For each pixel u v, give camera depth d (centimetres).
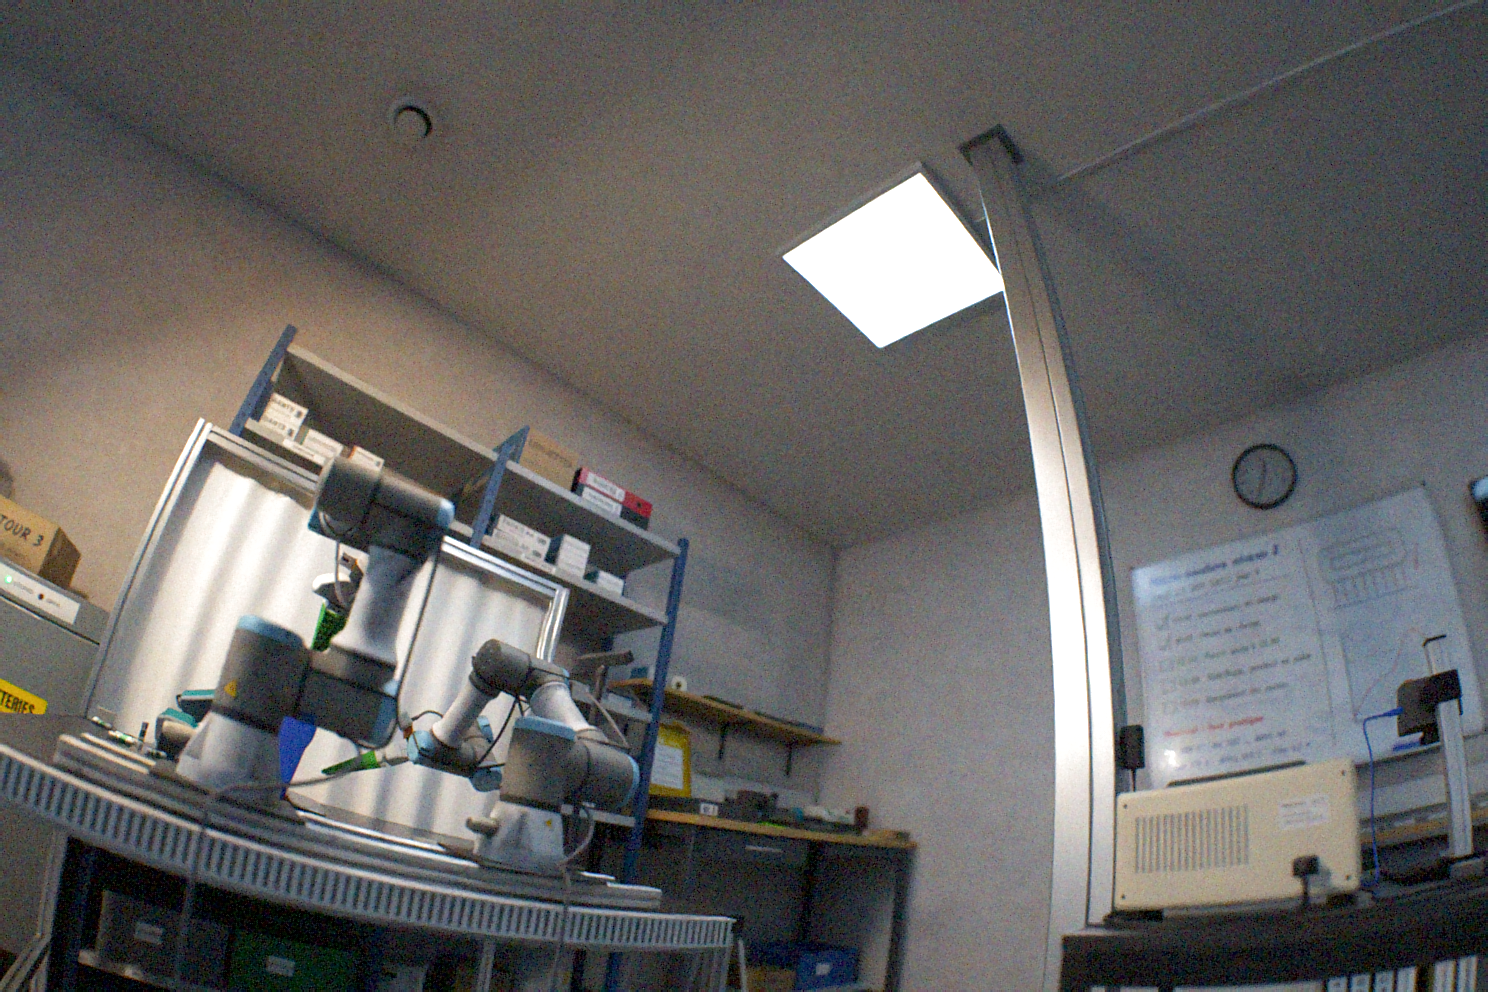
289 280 207.7
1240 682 199.4
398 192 202.7
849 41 143.4
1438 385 162.6
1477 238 118.0
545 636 176.0
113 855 122.9
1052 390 116.2
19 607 91.1
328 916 162.8
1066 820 82.5
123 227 161.5
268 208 205.0
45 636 94.4
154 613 112.8
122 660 104.3
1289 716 178.8
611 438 300.6
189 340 176.8
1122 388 239.0
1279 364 203.3
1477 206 109.2
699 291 234.7
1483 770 109.3
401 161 190.6
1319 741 165.8
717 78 159.0
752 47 149.2
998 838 249.8
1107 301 202.7
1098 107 142.3
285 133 177.6
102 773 44.8
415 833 124.6
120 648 104.5
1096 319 211.2
